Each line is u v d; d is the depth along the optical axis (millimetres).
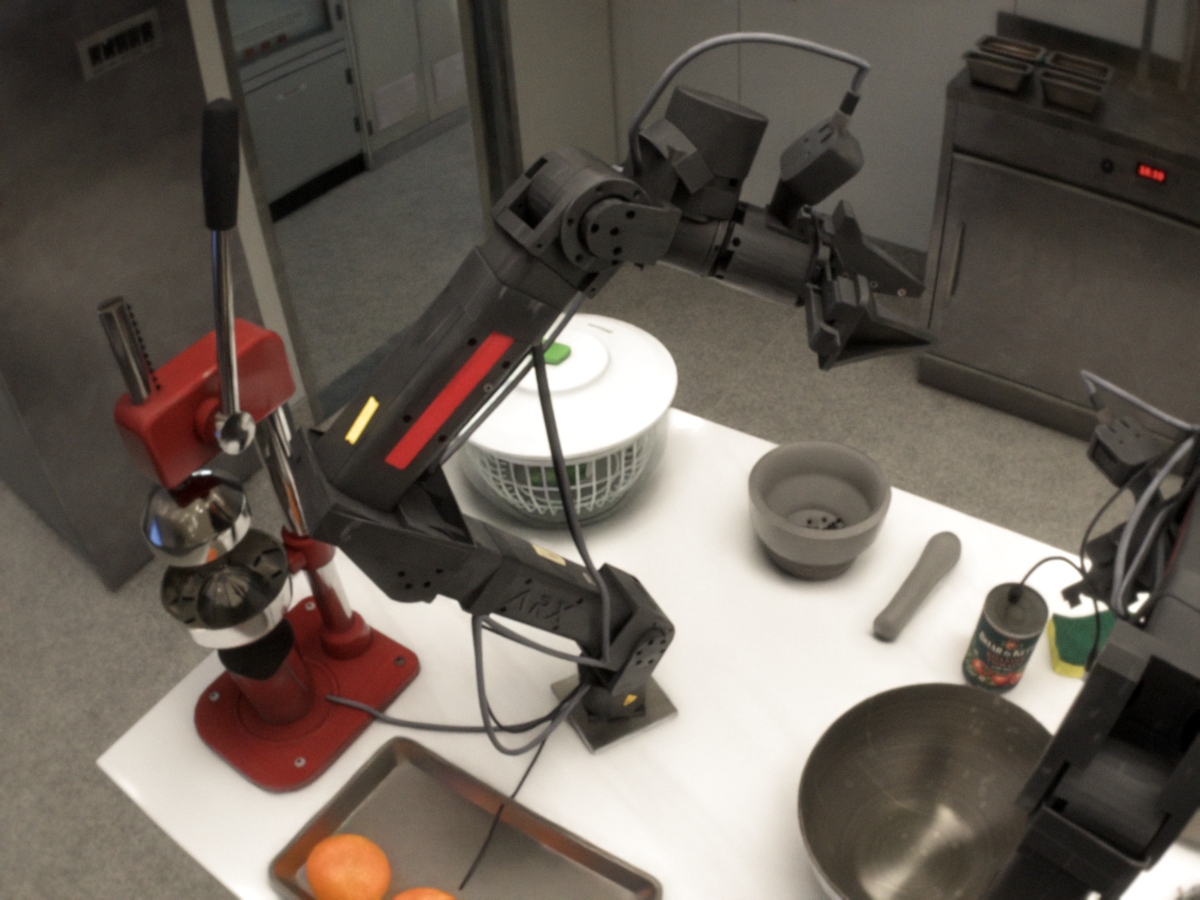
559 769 842
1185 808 340
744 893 731
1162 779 362
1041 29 2285
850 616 957
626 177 544
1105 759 377
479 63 2851
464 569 657
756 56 2907
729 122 542
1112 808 366
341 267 3337
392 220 3599
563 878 753
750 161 568
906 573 996
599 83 3215
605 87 3254
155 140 1858
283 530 843
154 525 687
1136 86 2043
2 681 1939
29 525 2369
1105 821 367
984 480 2305
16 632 2062
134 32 1679
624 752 853
